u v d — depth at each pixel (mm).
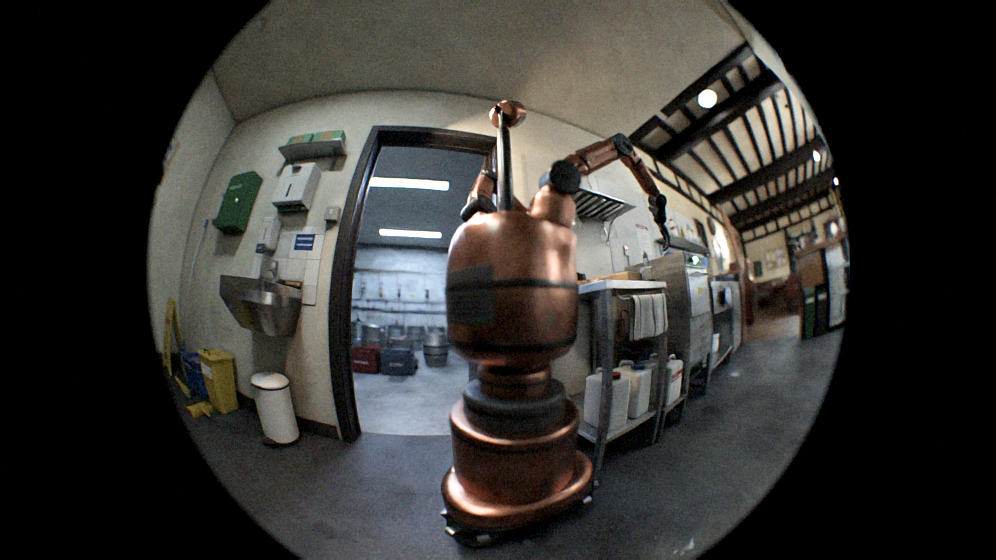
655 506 265
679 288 1018
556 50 1003
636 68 978
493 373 513
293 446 469
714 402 763
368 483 475
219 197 607
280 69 525
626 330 1440
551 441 382
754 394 518
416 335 4073
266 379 522
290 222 888
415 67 1113
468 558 193
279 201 774
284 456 357
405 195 2753
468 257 496
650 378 774
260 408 421
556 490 355
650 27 535
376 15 537
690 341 890
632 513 284
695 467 349
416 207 3125
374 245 4639
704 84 778
